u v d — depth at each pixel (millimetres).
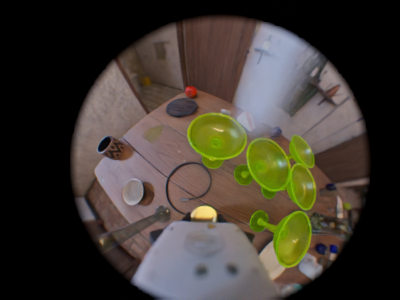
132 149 256
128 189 198
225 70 895
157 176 246
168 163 269
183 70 1066
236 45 561
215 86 1191
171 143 297
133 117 875
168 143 295
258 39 462
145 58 1019
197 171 279
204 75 1065
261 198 285
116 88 473
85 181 505
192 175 271
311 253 216
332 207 346
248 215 255
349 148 640
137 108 854
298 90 701
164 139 298
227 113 379
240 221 248
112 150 193
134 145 263
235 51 627
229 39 518
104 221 524
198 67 960
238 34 446
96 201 566
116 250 387
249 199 276
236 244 59
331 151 895
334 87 395
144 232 174
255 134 396
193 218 135
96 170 187
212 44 612
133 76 1020
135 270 355
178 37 566
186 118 355
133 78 1056
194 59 850
